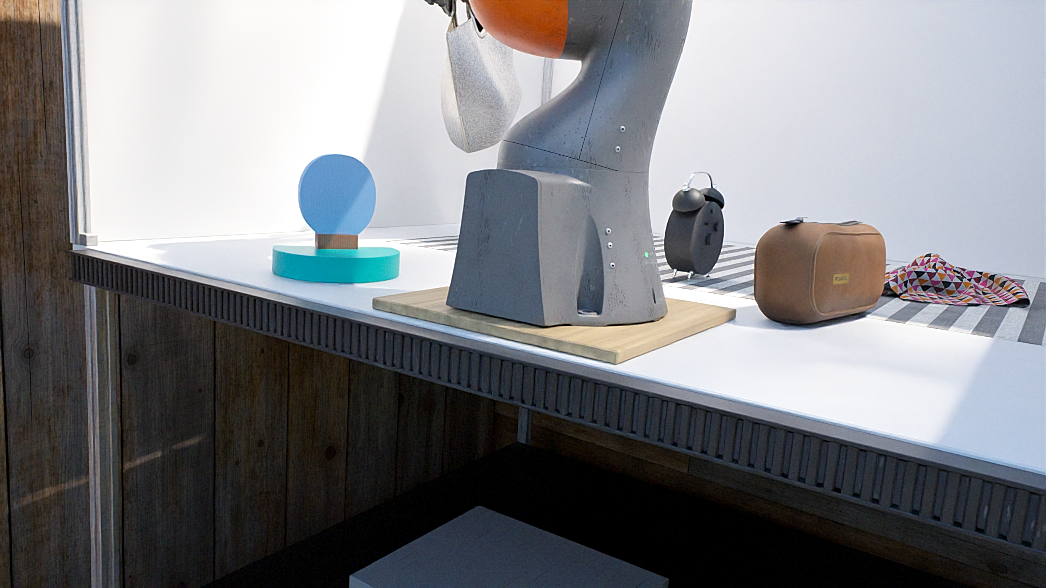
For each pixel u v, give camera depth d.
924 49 1.671
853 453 0.557
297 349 1.902
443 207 1.924
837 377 0.716
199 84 1.349
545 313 0.771
